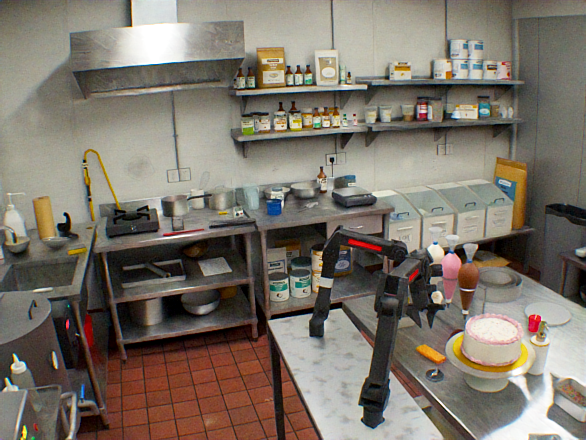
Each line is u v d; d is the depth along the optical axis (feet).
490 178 15.380
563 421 4.174
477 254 14.974
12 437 3.184
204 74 11.604
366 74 13.085
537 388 4.746
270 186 12.937
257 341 11.557
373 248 5.812
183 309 11.841
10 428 3.283
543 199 14.078
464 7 13.494
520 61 14.113
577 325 5.886
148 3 9.678
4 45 9.948
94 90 10.834
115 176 11.678
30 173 10.949
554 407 4.401
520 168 13.861
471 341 4.754
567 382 4.533
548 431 4.077
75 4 10.270
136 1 9.584
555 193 13.555
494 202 13.507
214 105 12.020
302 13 12.087
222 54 9.422
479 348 4.668
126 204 11.837
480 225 13.432
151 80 11.234
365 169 13.824
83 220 11.683
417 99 13.779
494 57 14.266
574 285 12.129
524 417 4.330
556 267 12.615
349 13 12.474
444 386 4.979
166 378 10.090
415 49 13.350
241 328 12.180
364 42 12.822
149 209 11.331
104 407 8.251
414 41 13.276
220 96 12.008
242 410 9.055
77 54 8.516
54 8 10.127
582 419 4.087
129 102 11.328
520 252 15.364
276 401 7.022
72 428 4.615
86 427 8.386
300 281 11.852
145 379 10.035
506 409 4.489
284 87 11.906
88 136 11.211
